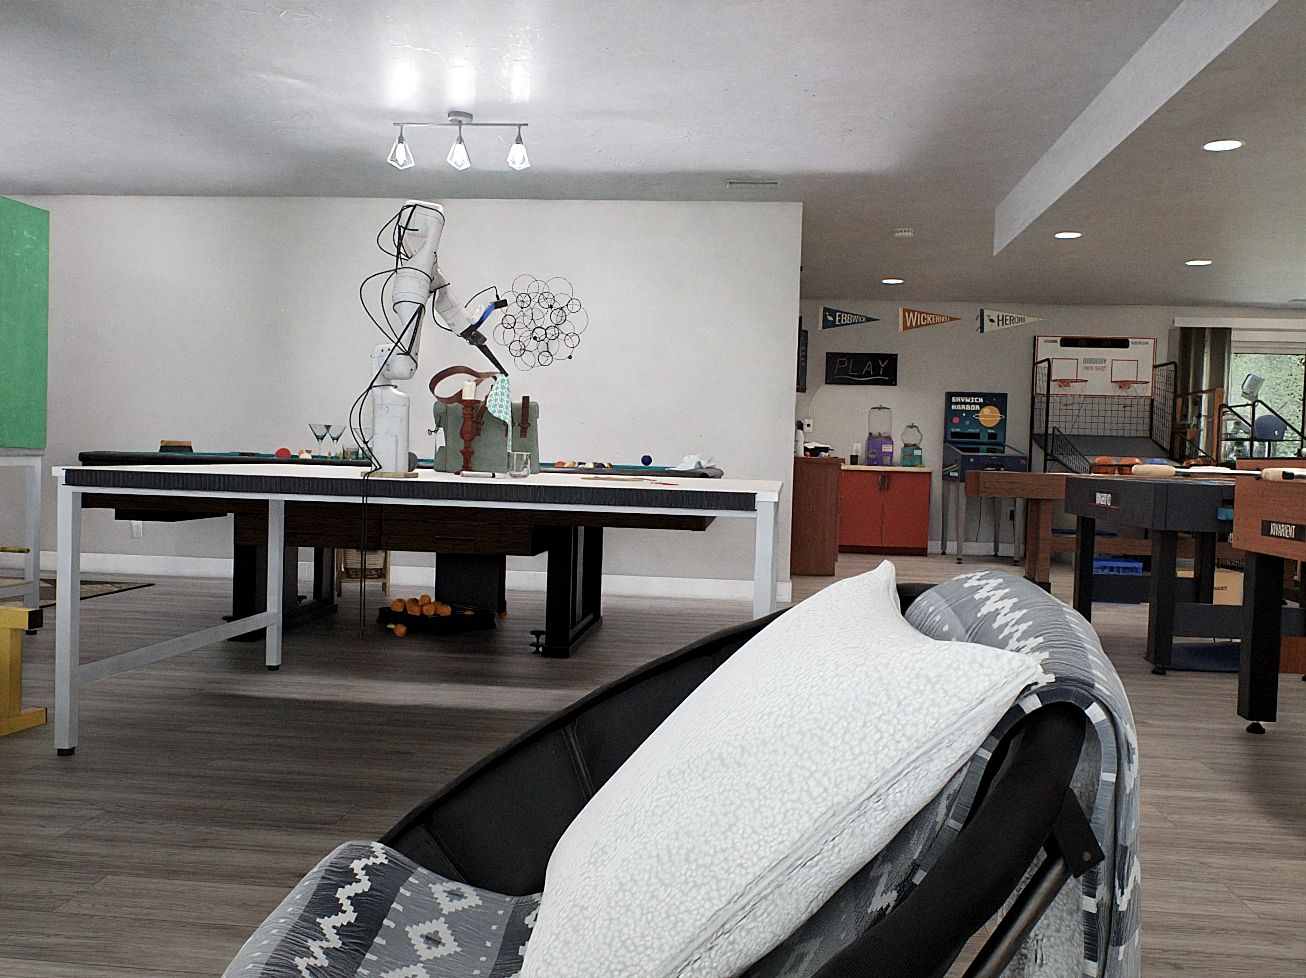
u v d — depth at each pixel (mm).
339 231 6981
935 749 748
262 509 4608
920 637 856
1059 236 7452
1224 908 2245
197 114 5281
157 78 4770
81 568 7201
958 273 9053
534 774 1345
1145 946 2055
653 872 805
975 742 752
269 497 2963
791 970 899
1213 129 5022
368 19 4034
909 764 753
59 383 7192
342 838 2486
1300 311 10360
